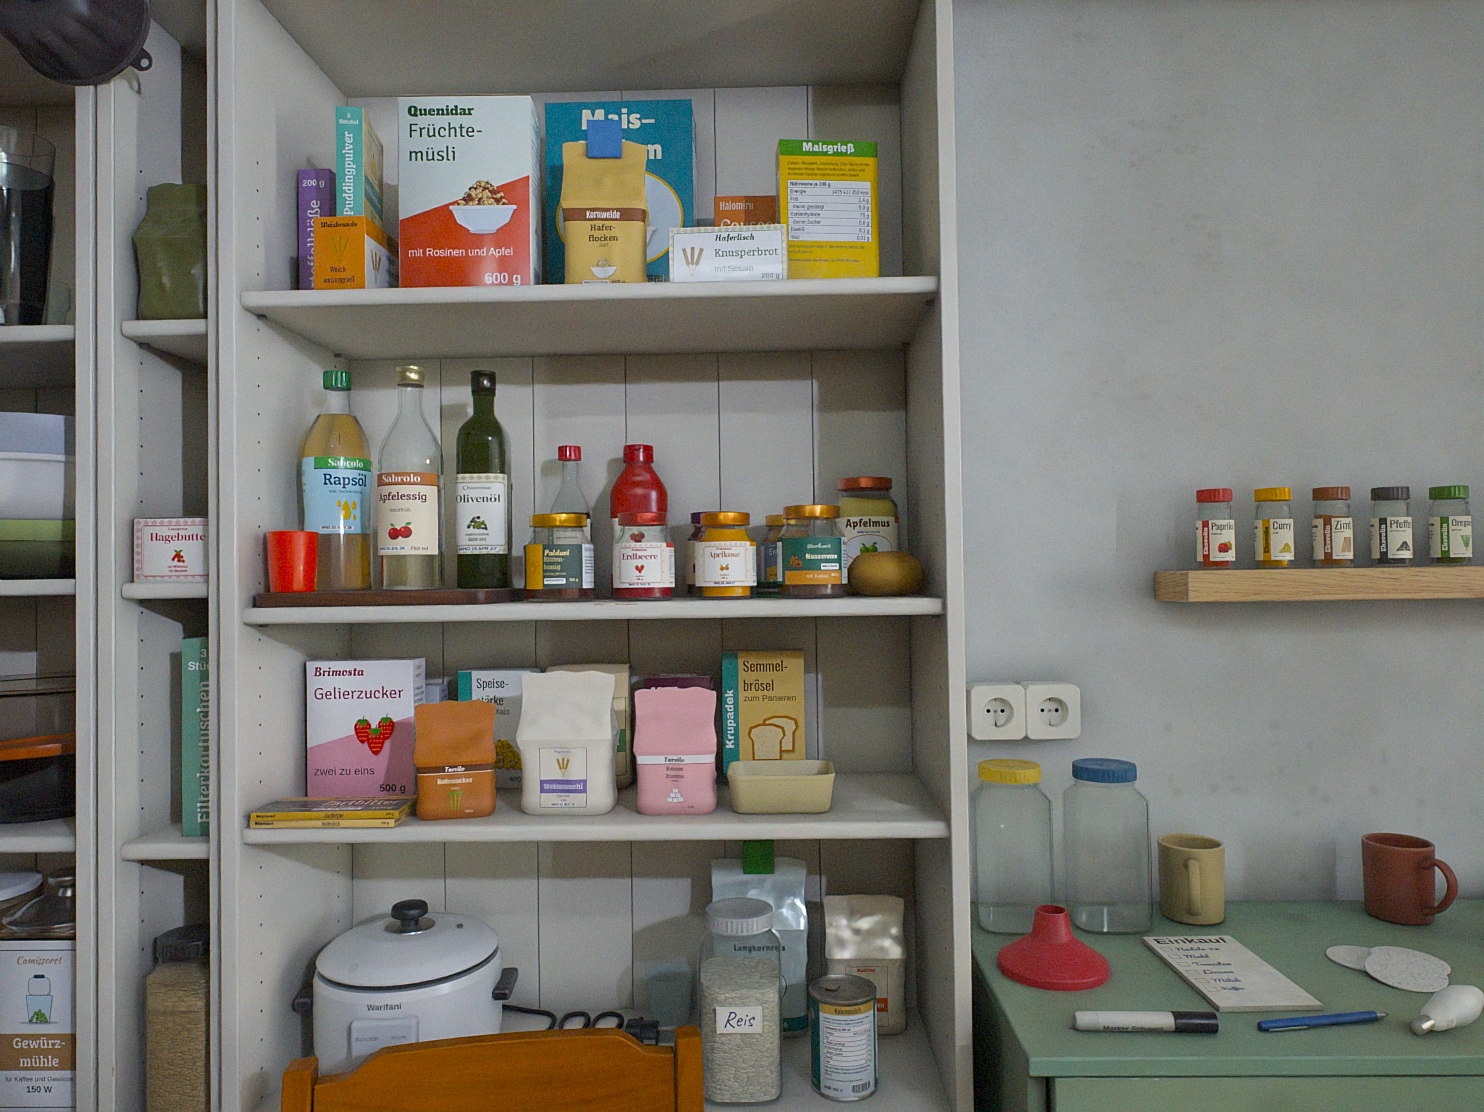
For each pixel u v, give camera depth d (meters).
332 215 1.209
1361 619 1.342
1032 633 1.352
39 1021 1.099
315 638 1.244
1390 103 1.355
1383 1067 0.894
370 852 1.339
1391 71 1.356
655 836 1.057
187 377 1.224
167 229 1.111
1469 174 1.350
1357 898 1.334
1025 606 1.353
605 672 1.243
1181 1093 0.901
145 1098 1.121
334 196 1.216
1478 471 1.342
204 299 1.109
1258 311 1.353
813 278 1.175
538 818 1.094
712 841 1.329
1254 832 1.339
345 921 1.317
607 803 1.109
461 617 1.067
